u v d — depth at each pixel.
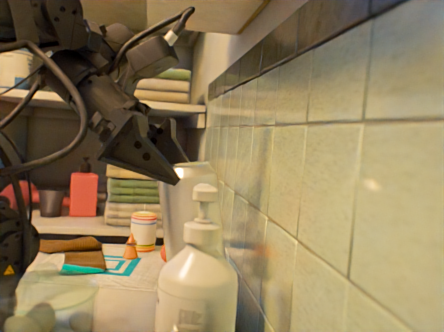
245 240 0.619
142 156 0.447
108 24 1.784
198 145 1.422
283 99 0.479
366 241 0.276
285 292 0.428
